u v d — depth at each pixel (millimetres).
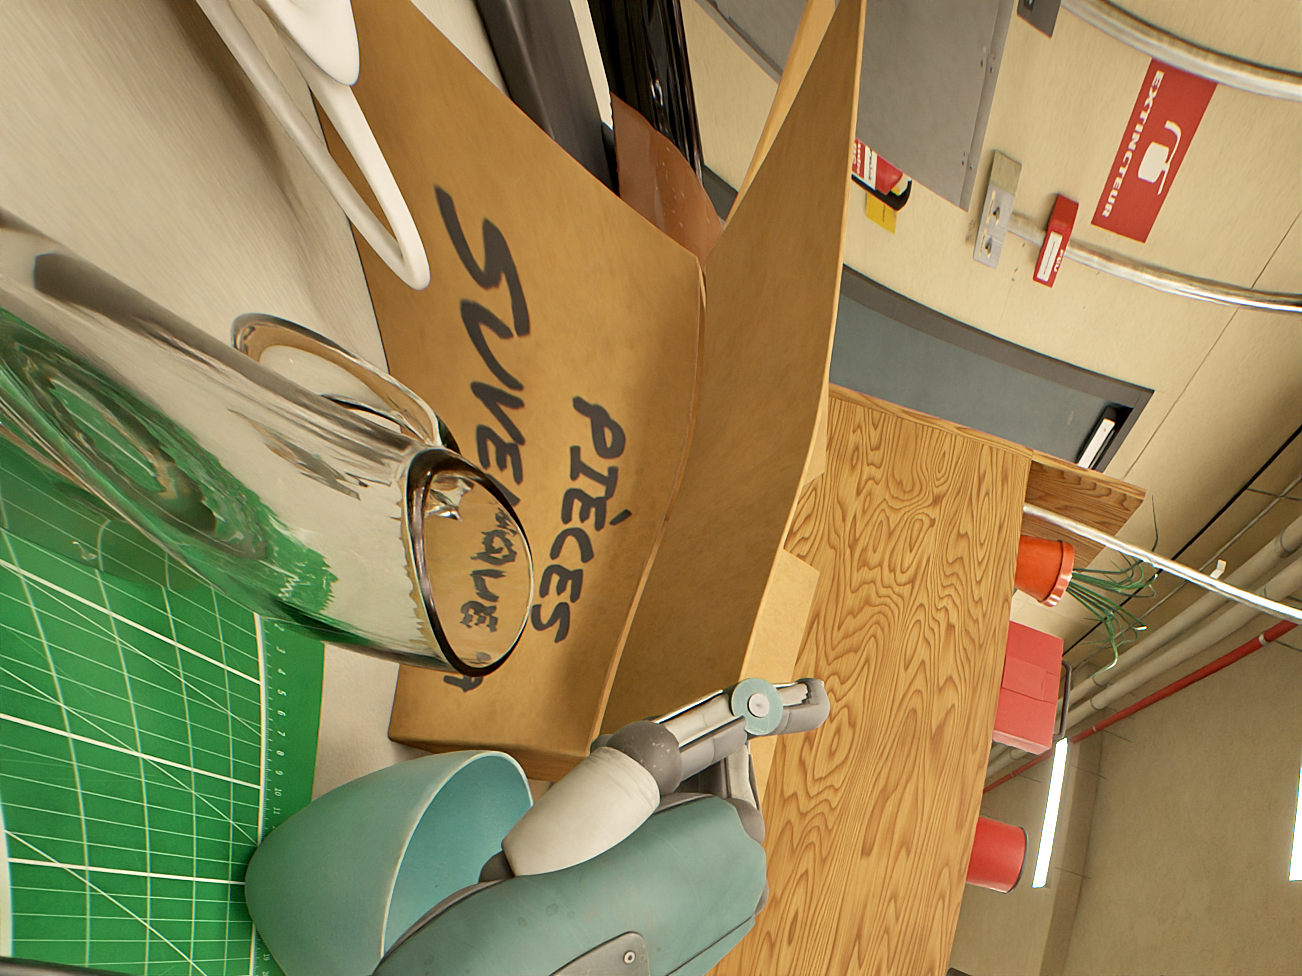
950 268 1809
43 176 192
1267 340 1882
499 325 257
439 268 254
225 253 219
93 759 185
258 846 224
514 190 252
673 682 265
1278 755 2326
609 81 1358
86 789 184
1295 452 2132
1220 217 1706
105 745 186
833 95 209
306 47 199
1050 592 803
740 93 1704
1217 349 1895
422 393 260
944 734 721
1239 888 2629
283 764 227
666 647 269
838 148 207
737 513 245
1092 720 4499
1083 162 1651
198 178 217
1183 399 2003
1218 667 2413
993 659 712
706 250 375
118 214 201
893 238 1788
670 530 275
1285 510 2322
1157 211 1697
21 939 181
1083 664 4519
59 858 183
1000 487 676
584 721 299
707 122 1753
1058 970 4729
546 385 261
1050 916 4688
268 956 237
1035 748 843
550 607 283
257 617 213
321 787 251
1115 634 3797
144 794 193
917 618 699
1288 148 1645
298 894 191
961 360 2063
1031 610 3889
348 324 247
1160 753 3564
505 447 264
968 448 665
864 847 732
